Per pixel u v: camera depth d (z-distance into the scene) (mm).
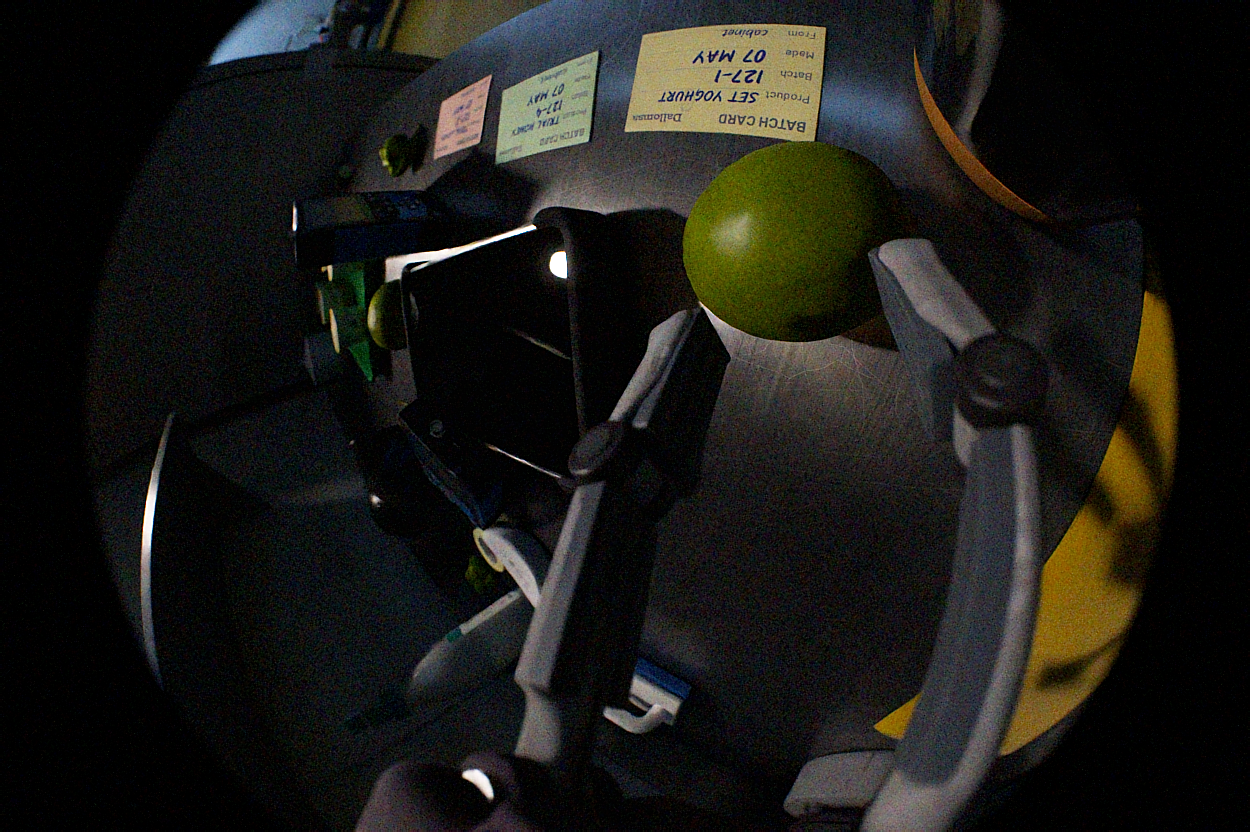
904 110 72
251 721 129
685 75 113
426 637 412
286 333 699
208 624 173
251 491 486
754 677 197
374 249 213
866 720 146
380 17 1642
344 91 484
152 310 278
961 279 83
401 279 254
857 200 58
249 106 279
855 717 151
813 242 65
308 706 229
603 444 55
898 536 121
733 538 176
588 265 142
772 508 158
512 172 195
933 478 107
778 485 153
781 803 213
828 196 60
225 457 516
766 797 224
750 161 71
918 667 120
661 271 157
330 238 177
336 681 288
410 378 406
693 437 64
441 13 1391
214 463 482
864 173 58
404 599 454
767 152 69
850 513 134
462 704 340
